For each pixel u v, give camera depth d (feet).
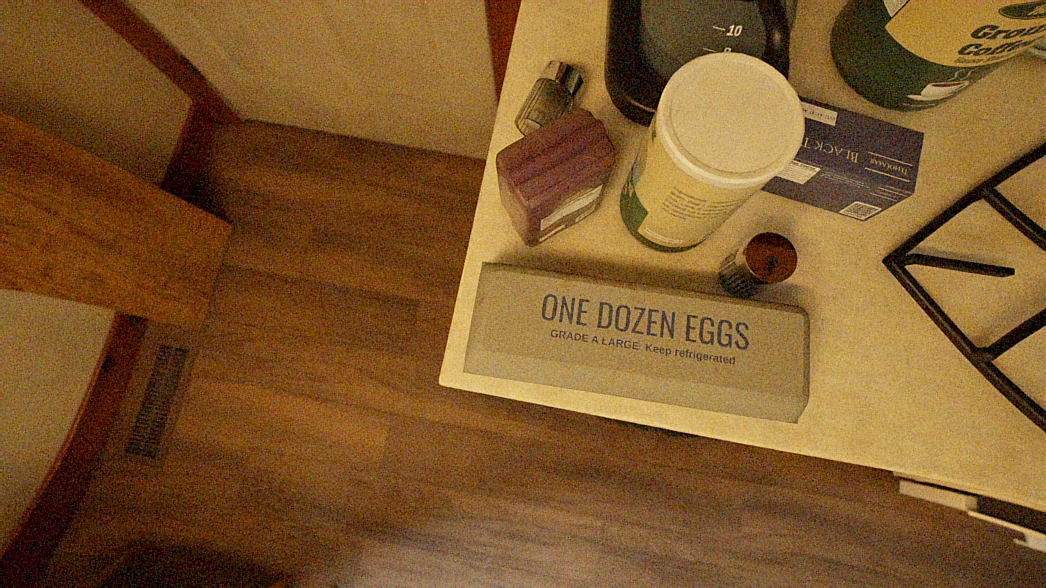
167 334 4.727
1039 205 1.807
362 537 4.349
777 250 1.536
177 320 4.452
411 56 3.754
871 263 1.764
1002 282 1.748
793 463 4.470
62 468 4.184
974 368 1.685
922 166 1.842
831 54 1.927
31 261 3.349
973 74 1.670
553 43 1.954
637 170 1.508
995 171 1.836
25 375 3.807
